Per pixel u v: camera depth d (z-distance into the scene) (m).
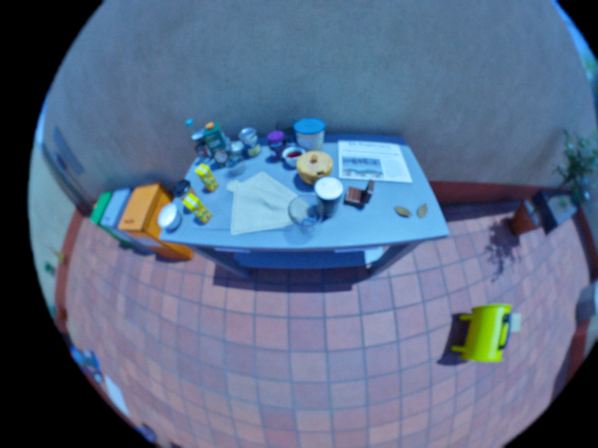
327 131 0.825
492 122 0.697
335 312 1.000
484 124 0.723
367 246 0.490
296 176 0.619
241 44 0.420
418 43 0.438
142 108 0.470
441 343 0.796
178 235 0.453
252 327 0.894
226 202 0.541
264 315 0.957
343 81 0.611
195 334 0.767
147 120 0.542
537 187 1.350
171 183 1.003
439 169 1.078
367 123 0.791
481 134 0.789
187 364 0.580
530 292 0.828
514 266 1.066
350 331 0.920
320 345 0.858
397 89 0.633
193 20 0.255
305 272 1.163
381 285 1.111
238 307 0.966
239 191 0.558
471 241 1.291
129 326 0.540
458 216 1.462
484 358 0.429
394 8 0.326
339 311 1.004
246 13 0.315
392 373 0.708
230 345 0.783
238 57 0.464
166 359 0.528
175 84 0.461
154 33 0.200
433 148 0.920
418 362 0.734
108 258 0.860
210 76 0.496
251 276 1.116
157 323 0.707
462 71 0.496
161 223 0.423
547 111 0.442
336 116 0.755
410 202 0.565
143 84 0.370
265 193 0.565
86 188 0.690
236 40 0.400
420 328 0.896
